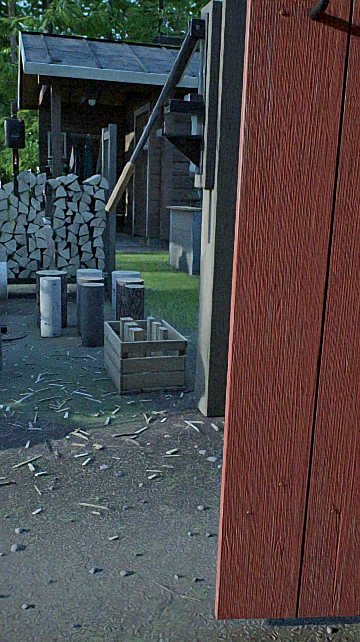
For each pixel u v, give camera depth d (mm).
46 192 9446
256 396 889
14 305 3702
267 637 976
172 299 4044
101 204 3906
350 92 798
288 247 840
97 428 1816
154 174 7984
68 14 13338
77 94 9994
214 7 1651
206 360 1892
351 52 787
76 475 1505
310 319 867
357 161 820
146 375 2135
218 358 1891
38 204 3789
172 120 7735
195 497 1421
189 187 8159
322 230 838
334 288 859
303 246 842
